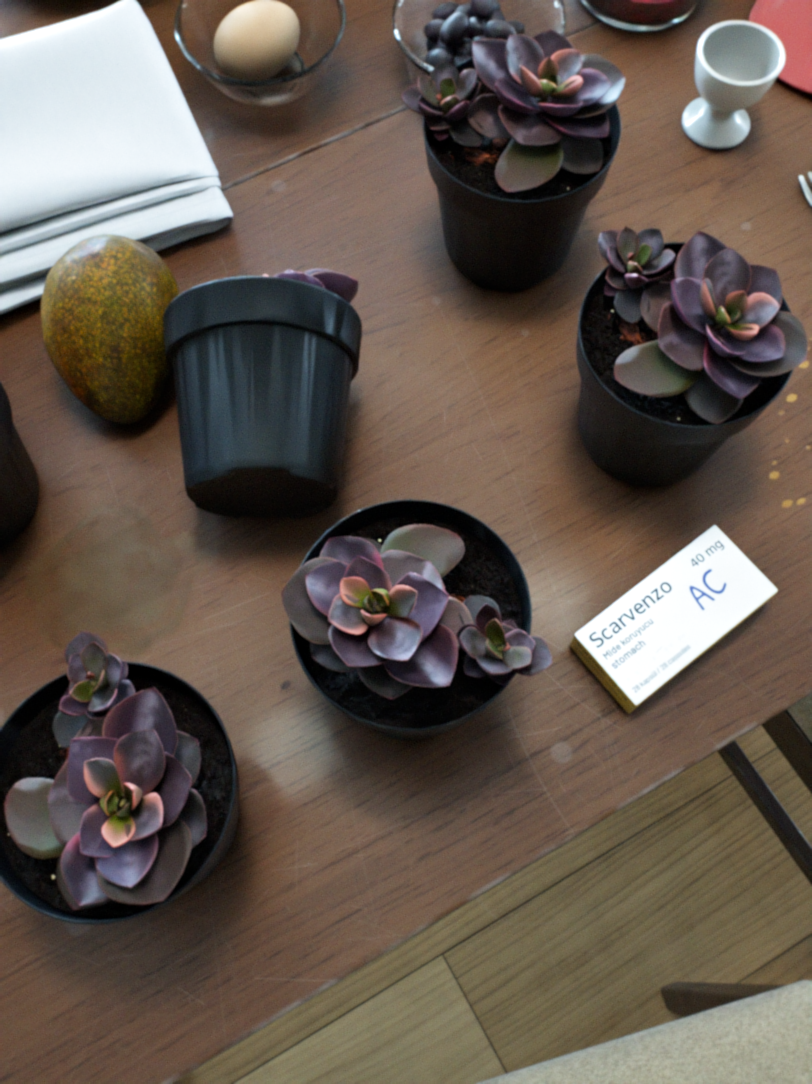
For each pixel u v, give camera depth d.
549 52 0.515
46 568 0.534
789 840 1.024
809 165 0.626
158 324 0.525
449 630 0.405
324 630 0.411
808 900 1.186
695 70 0.598
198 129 0.641
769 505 0.543
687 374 0.466
